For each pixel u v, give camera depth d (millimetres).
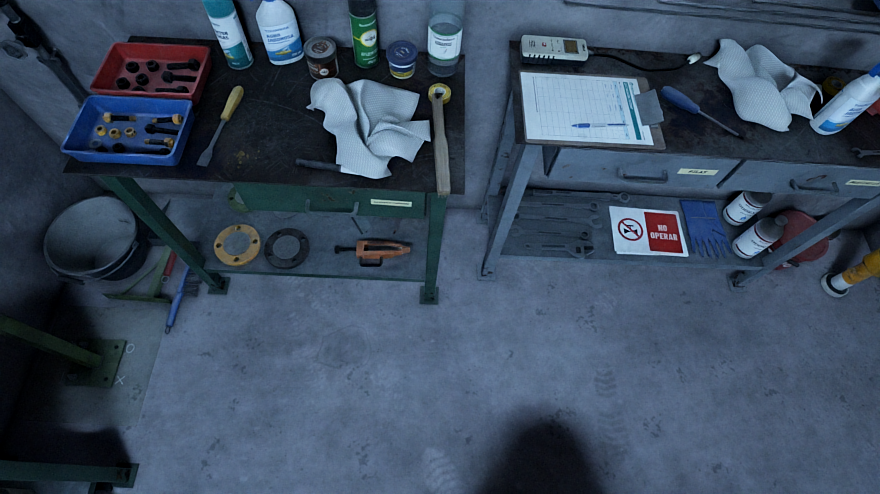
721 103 1164
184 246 1441
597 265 1895
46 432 1484
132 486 1428
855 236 2043
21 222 1511
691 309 1831
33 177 1550
